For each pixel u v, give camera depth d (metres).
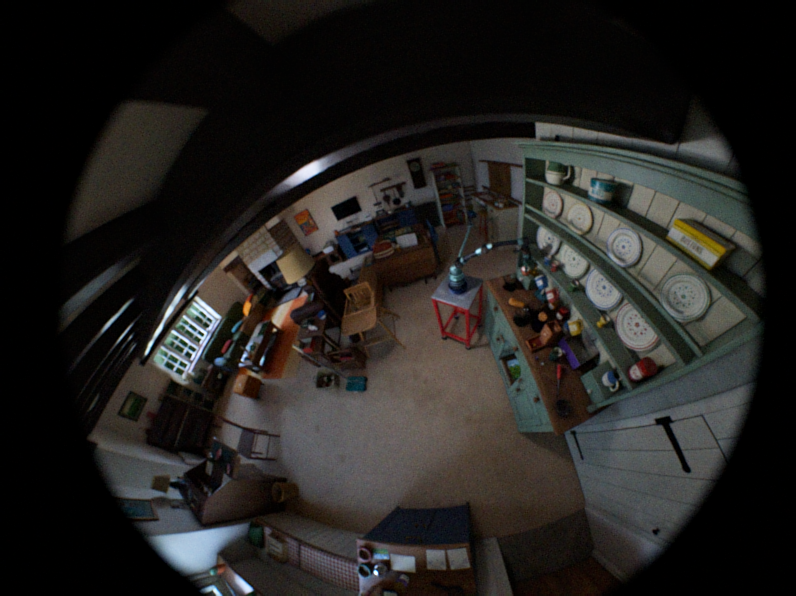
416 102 0.155
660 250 0.242
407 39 0.078
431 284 2.922
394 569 0.297
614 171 0.257
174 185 0.122
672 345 0.183
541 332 0.916
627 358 0.409
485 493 0.890
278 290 4.522
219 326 3.038
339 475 1.250
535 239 1.098
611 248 0.467
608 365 0.566
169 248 0.198
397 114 0.171
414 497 1.008
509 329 1.193
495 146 2.119
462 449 1.249
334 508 0.971
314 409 1.896
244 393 1.894
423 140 1.321
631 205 0.307
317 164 0.255
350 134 0.187
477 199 3.177
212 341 2.682
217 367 2.659
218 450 0.881
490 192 3.072
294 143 0.170
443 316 2.411
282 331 3.221
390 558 0.350
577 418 0.559
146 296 0.261
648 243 0.285
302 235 4.151
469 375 1.758
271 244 3.319
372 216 4.121
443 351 2.055
